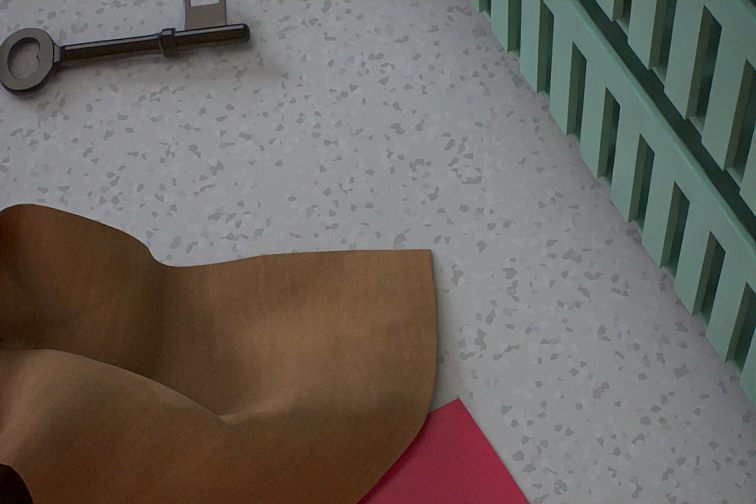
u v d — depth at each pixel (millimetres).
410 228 535
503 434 505
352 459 485
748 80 404
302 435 472
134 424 443
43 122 558
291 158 548
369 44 565
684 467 498
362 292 524
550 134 548
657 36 439
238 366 512
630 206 508
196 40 560
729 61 404
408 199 540
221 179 546
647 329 518
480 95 555
